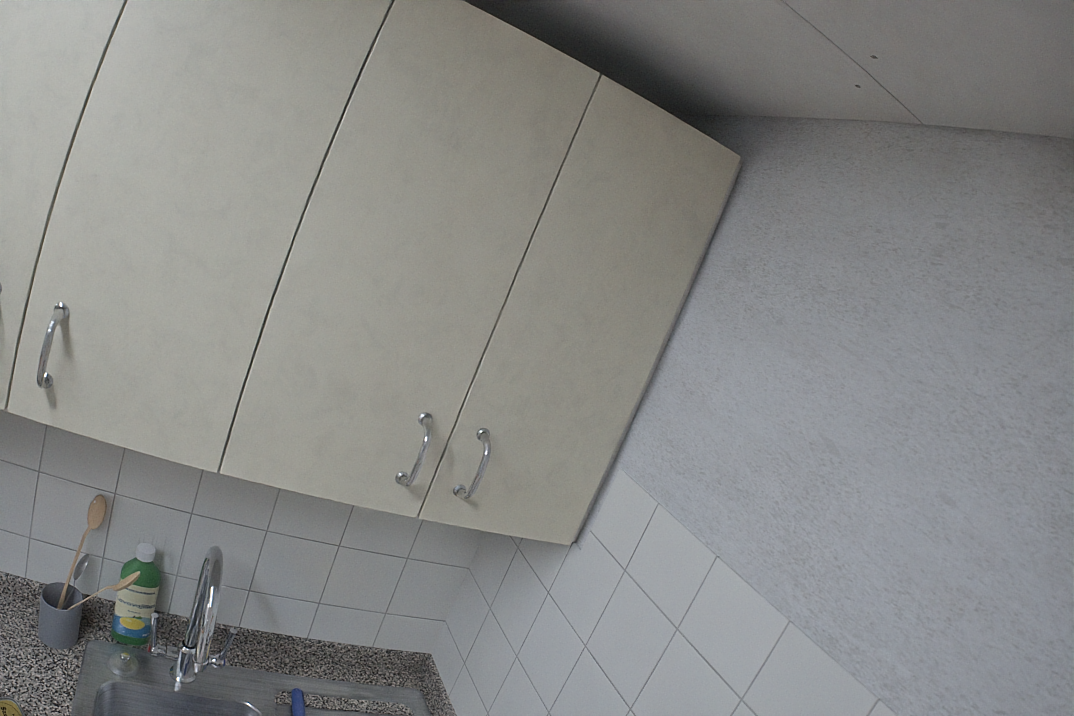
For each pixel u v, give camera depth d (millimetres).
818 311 841
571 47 1110
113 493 1080
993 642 513
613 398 1057
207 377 807
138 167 709
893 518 657
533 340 975
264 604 1255
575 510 1089
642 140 957
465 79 836
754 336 929
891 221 775
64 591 1028
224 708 1091
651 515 987
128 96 682
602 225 968
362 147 810
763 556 793
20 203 659
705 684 787
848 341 785
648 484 1025
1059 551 490
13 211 658
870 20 582
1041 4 409
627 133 944
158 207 731
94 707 909
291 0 726
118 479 1079
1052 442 530
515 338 963
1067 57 452
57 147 662
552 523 1079
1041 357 563
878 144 823
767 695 703
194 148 730
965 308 655
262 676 1197
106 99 672
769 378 881
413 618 1402
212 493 1157
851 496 713
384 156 824
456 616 1400
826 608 689
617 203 968
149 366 773
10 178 647
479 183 882
